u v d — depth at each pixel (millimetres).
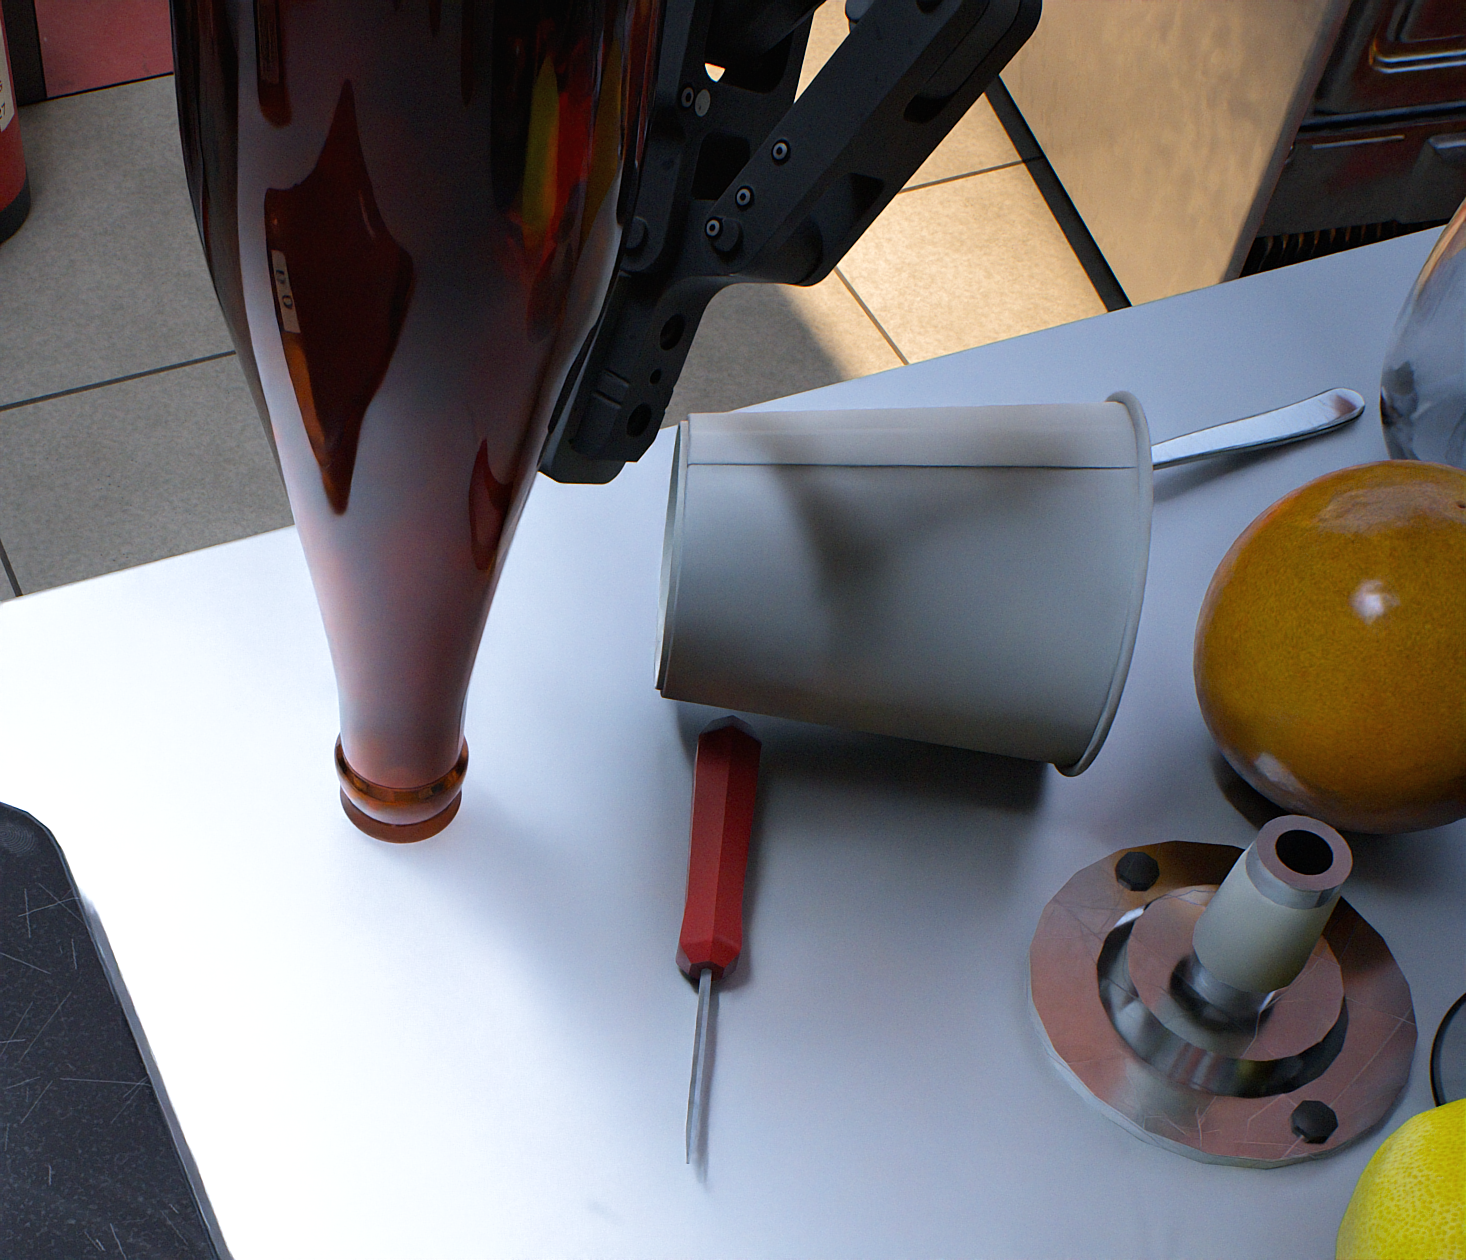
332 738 490
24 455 1824
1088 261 1990
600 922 464
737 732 475
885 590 436
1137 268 1875
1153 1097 440
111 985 432
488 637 507
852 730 495
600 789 484
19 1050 423
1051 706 444
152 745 488
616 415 384
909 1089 444
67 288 1937
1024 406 450
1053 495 431
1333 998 444
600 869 472
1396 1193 383
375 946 460
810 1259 423
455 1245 423
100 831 474
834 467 438
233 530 1783
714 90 361
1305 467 544
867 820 481
